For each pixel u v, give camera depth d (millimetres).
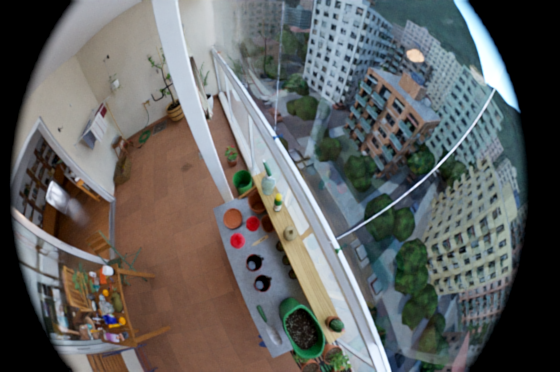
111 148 1976
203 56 2241
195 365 994
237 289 1540
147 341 1002
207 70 2527
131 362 583
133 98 2005
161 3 176
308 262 756
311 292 682
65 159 718
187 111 562
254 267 895
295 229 779
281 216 870
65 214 1506
